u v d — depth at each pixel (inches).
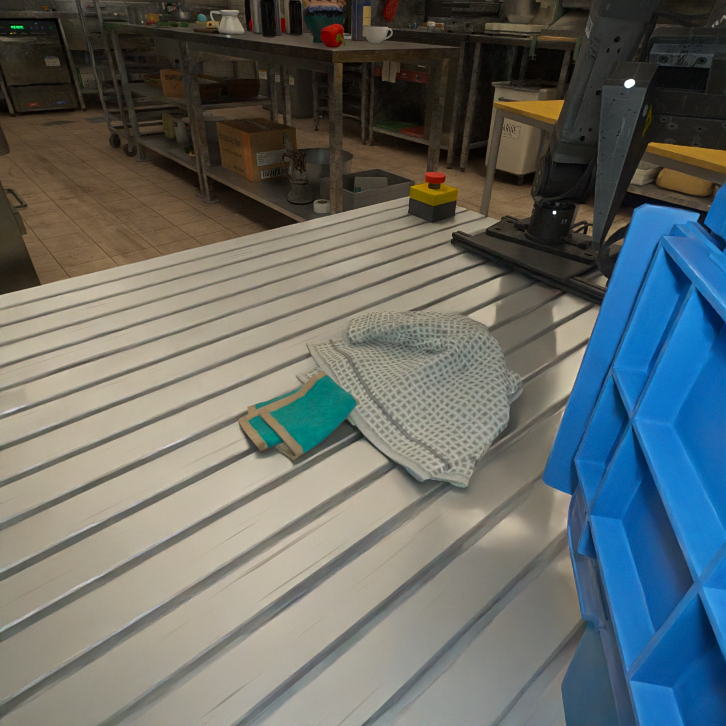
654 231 6.73
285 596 13.67
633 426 6.29
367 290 28.49
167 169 145.89
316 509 16.09
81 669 11.95
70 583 13.70
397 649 12.54
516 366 22.77
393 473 17.30
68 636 12.56
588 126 25.84
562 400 21.11
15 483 16.46
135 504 15.97
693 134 12.66
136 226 108.33
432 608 13.43
